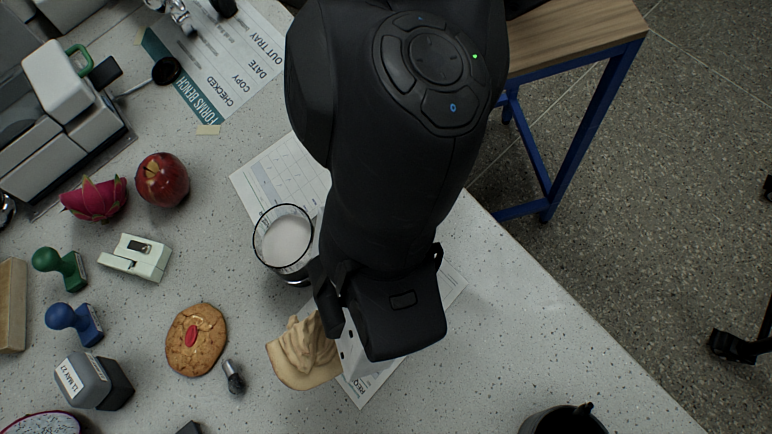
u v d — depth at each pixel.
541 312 0.563
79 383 0.526
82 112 0.723
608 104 0.881
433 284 0.327
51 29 0.916
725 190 1.327
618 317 1.241
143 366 0.616
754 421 1.105
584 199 1.383
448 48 0.232
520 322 0.562
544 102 1.533
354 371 0.390
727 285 1.229
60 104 0.673
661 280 1.260
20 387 0.632
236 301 0.631
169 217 0.701
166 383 0.602
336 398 0.562
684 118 1.433
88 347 0.630
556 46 0.735
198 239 0.678
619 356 0.531
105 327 0.647
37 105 0.733
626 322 1.233
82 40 0.889
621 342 1.217
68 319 0.590
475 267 0.597
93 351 0.636
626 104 1.483
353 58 0.244
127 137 0.770
